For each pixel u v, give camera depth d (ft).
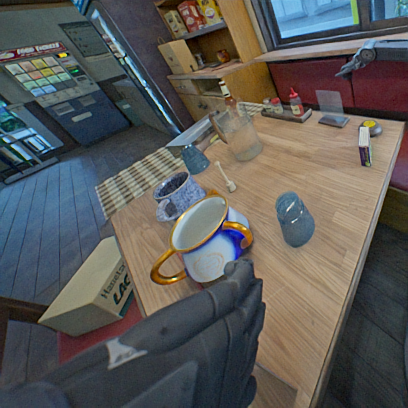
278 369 0.787
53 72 8.764
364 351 2.121
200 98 5.052
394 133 1.936
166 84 5.738
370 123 2.018
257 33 4.585
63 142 9.892
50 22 9.316
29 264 4.217
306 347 0.822
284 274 1.078
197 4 4.672
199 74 4.457
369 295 2.512
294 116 2.583
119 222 1.726
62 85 9.007
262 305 0.495
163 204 1.433
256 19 4.218
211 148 2.524
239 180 1.851
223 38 5.344
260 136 2.505
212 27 4.312
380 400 1.842
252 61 4.569
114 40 5.970
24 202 6.575
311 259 1.113
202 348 0.305
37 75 8.421
